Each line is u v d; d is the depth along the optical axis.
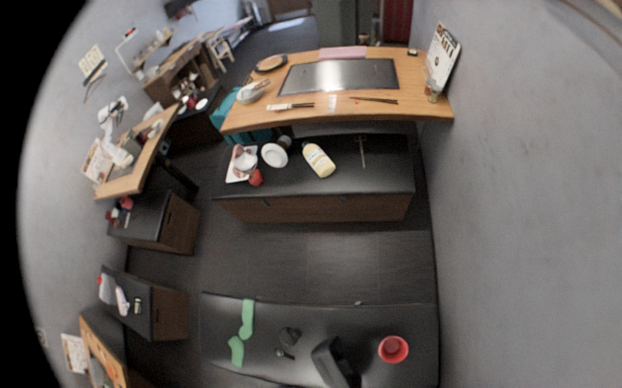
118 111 0.611
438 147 1.188
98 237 0.840
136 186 0.784
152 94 1.333
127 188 0.784
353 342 0.791
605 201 0.214
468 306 0.796
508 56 0.422
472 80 0.674
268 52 2.473
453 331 0.923
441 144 1.132
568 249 0.313
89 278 0.634
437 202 1.260
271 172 1.095
